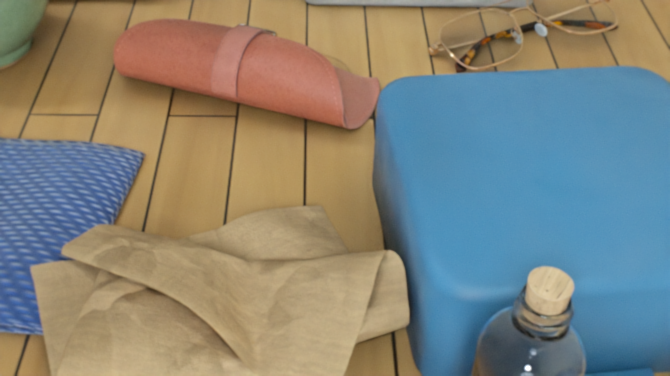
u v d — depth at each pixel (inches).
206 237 17.24
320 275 15.16
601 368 14.78
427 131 16.18
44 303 15.54
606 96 17.20
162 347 14.65
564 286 11.26
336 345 14.12
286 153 19.51
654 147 15.98
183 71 20.21
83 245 15.57
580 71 17.86
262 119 20.46
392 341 15.51
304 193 18.49
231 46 19.83
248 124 20.30
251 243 17.04
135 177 18.76
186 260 15.66
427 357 14.54
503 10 24.68
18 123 20.12
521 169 15.40
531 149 15.84
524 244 13.96
